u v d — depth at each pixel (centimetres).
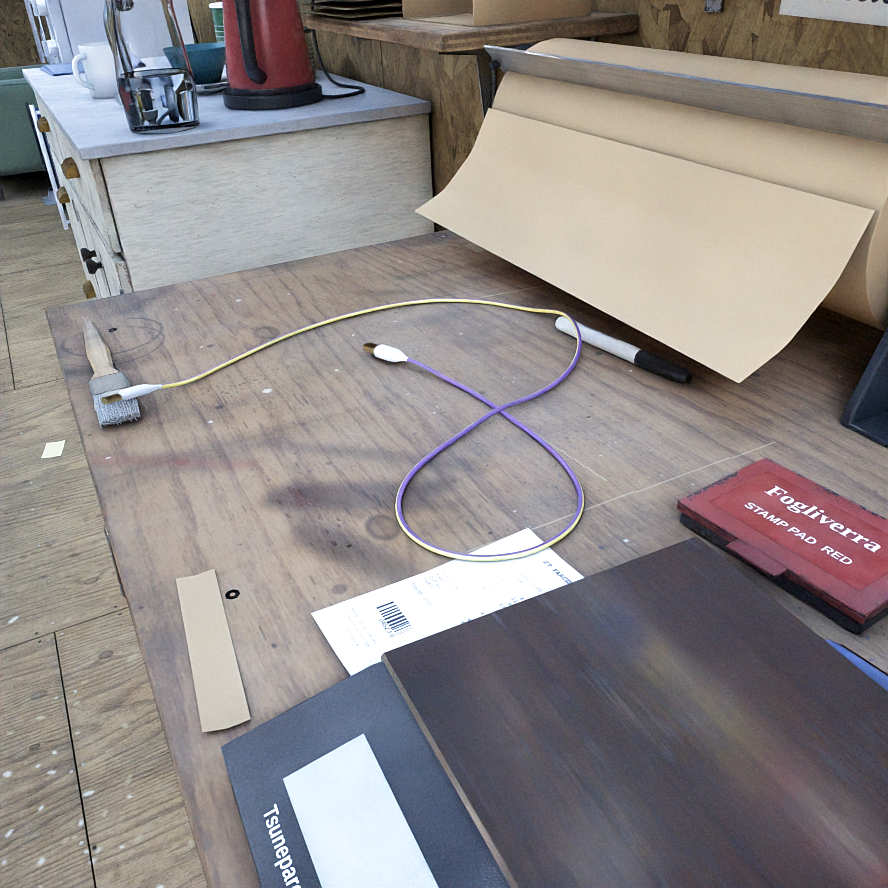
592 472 50.7
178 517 48.5
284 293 79.1
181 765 33.7
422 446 54.1
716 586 35.5
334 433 56.0
